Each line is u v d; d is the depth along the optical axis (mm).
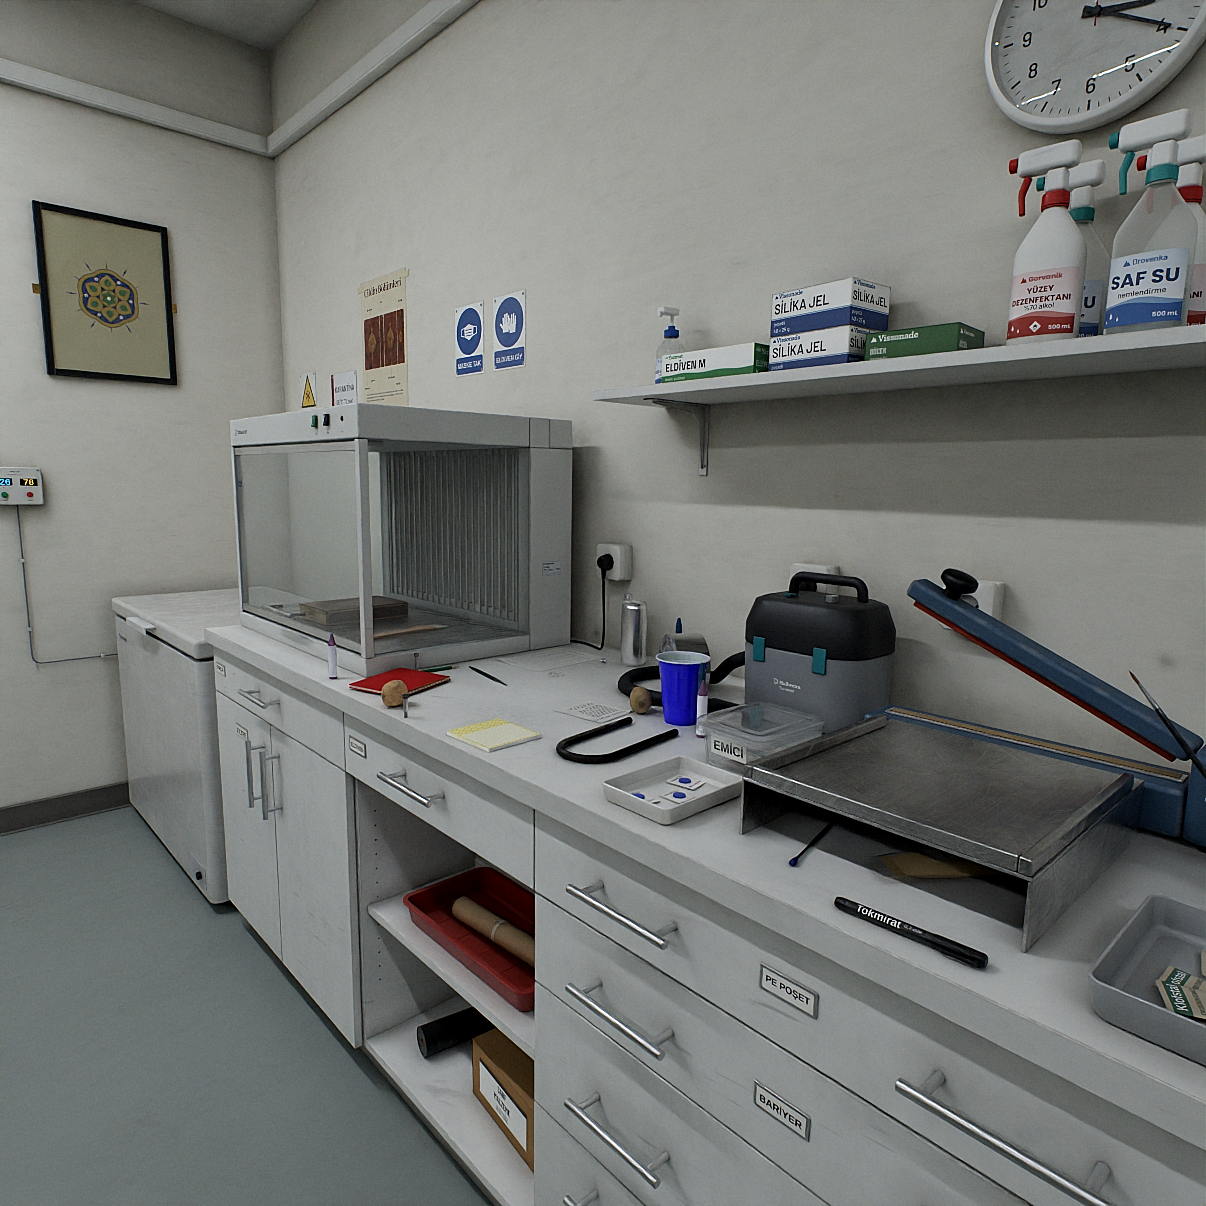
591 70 1860
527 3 2004
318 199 2971
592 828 998
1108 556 1171
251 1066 1773
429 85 2360
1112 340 955
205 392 3169
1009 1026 632
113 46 2825
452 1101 1531
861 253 1410
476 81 2189
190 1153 1543
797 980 808
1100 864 847
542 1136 1185
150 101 2921
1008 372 1150
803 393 1456
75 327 2845
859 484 1455
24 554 2836
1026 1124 650
